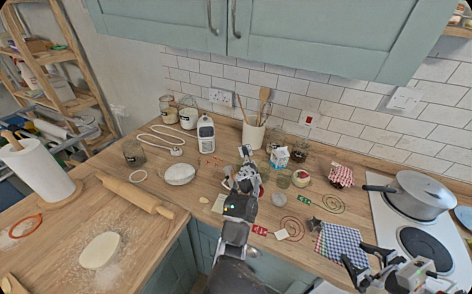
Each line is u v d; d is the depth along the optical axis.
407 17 0.396
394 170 0.903
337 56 0.476
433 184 0.708
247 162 0.681
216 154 0.957
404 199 0.709
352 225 0.692
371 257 0.609
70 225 0.636
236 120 1.120
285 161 0.877
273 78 0.901
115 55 1.237
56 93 1.322
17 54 1.121
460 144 0.752
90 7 0.700
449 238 0.669
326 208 0.743
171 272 0.819
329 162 0.955
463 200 0.817
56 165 0.649
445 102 0.696
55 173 0.644
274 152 0.867
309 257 0.597
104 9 0.689
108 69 1.344
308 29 0.474
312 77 0.828
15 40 1.026
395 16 0.402
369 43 0.443
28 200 0.701
